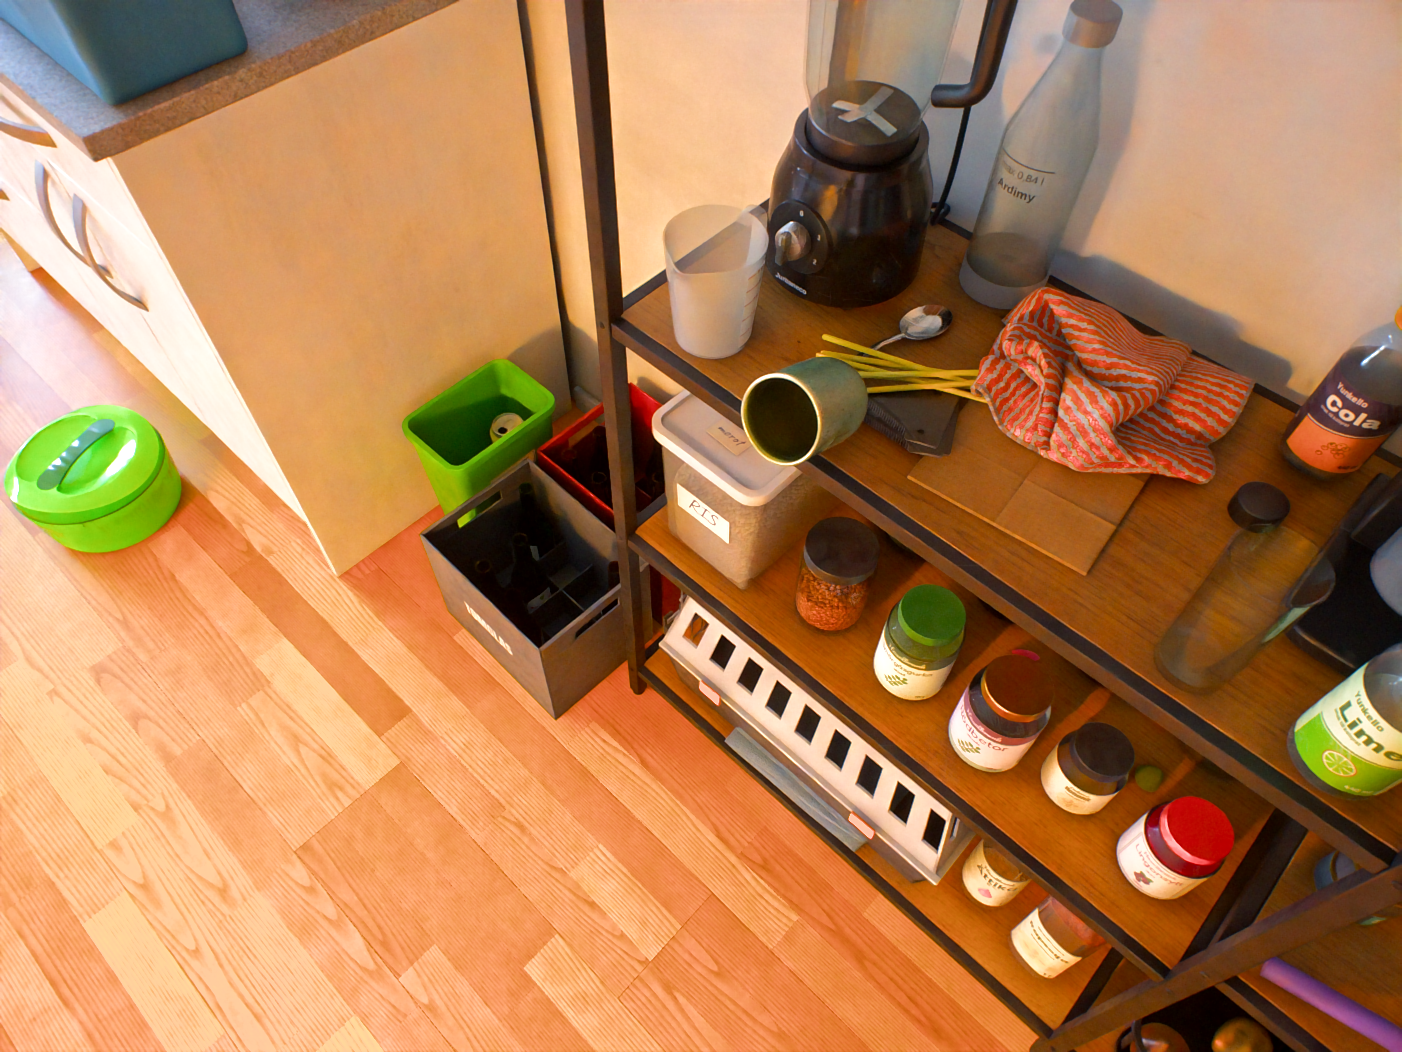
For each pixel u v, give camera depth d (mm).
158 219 1187
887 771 1252
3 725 1648
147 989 1420
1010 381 892
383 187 1394
